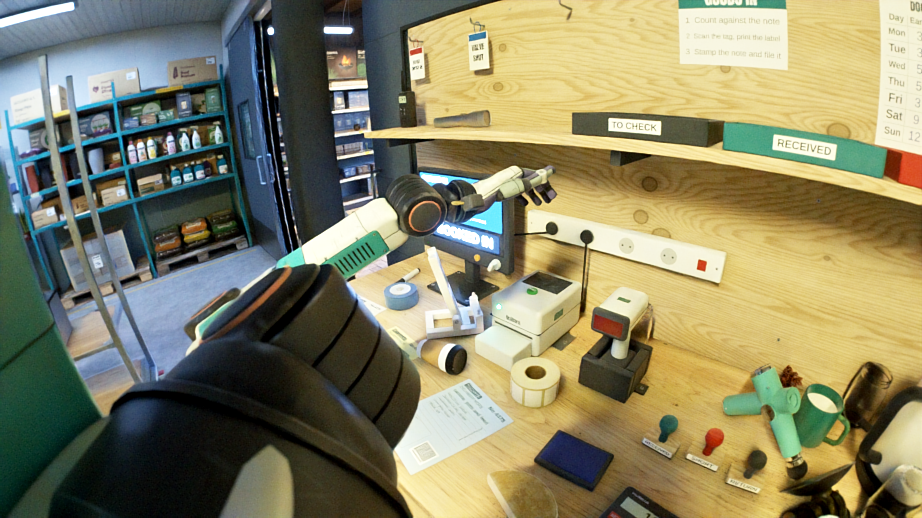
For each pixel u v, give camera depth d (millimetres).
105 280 3002
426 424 621
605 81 721
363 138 5865
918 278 344
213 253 4091
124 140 3343
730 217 612
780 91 474
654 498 430
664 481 454
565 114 818
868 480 298
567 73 779
